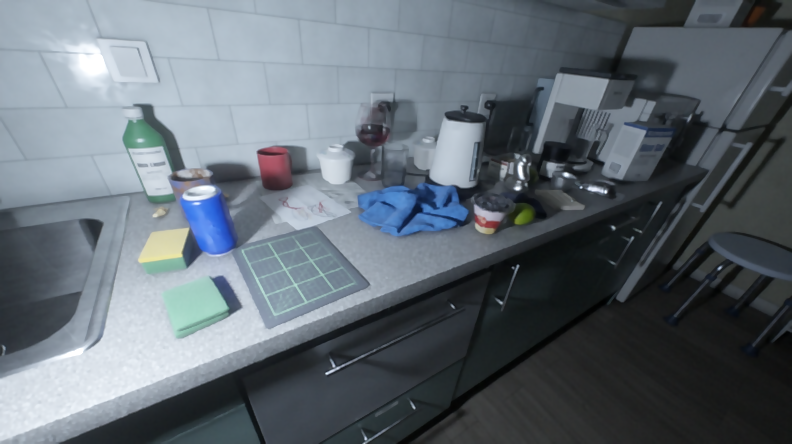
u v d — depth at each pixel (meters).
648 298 1.972
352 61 0.872
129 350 0.390
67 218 0.626
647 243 1.607
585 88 1.006
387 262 0.592
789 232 1.779
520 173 0.916
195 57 0.684
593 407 1.315
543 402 1.316
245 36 0.714
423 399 0.958
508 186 0.958
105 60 0.607
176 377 0.372
